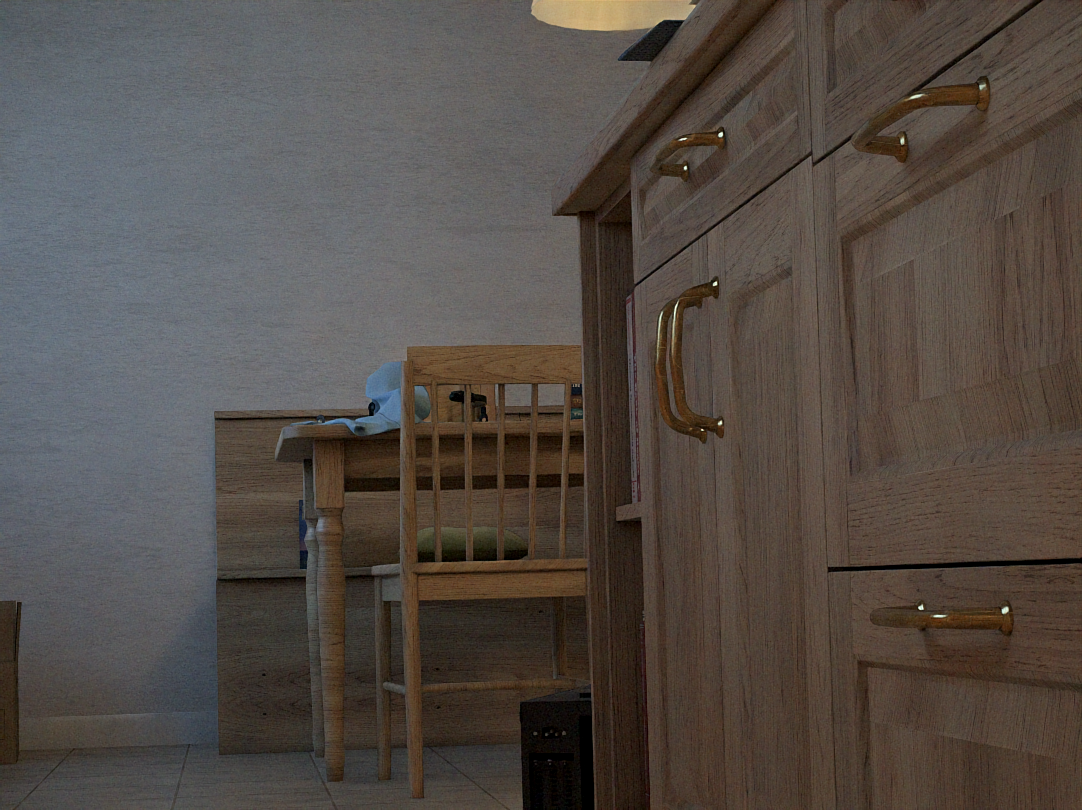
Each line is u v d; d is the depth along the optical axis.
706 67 2.045
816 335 1.695
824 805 1.694
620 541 2.772
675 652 2.259
